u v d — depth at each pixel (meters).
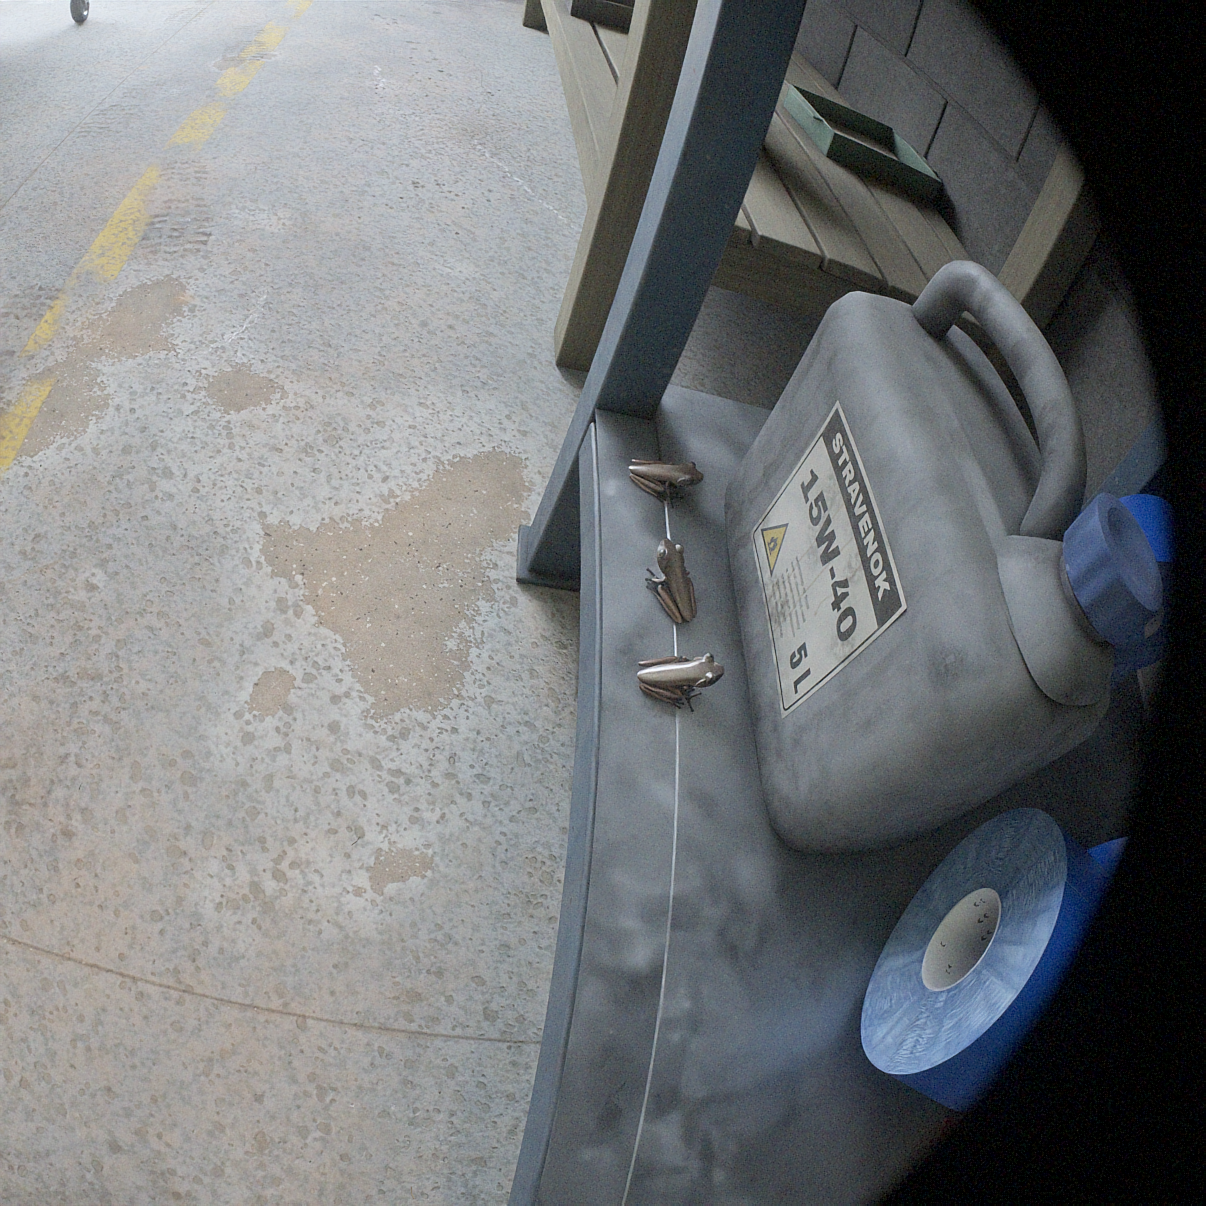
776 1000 0.295
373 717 0.620
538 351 0.861
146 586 0.683
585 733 0.410
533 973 0.504
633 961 0.315
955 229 0.751
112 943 0.514
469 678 0.639
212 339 0.860
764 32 0.263
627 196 0.644
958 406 0.264
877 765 0.258
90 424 0.788
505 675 0.641
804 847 0.321
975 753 0.207
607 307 0.761
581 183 1.101
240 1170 0.418
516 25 1.600
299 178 1.067
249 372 0.830
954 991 0.211
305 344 0.856
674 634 0.415
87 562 0.696
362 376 0.829
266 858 0.555
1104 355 0.460
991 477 0.240
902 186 0.776
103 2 1.708
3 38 1.576
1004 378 0.637
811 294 0.674
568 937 0.346
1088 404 0.498
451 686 0.635
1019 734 0.191
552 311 0.904
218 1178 0.413
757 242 0.642
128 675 0.636
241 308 0.891
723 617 0.420
